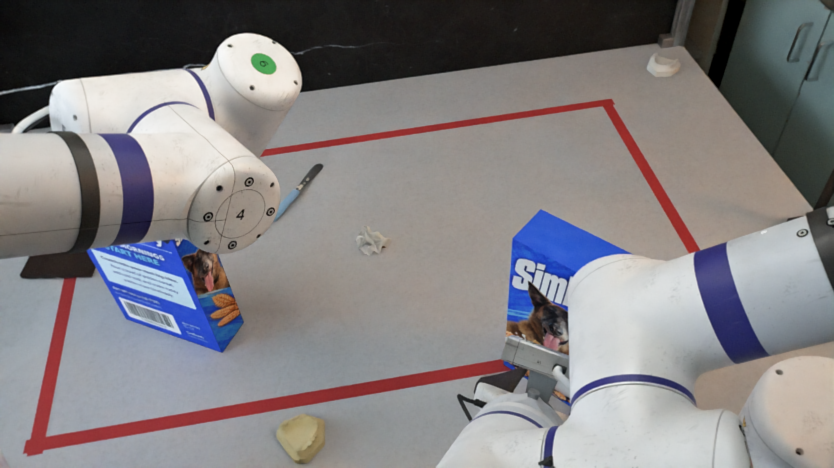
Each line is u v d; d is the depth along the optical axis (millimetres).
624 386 546
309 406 1155
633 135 1583
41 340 1277
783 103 1852
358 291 1316
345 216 1454
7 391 1206
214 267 1146
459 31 1714
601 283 622
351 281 1334
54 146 553
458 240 1391
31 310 1327
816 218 531
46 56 1591
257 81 768
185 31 1601
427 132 1629
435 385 1170
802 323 525
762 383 774
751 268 540
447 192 1487
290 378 1194
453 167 1541
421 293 1305
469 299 1289
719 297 549
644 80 1723
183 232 634
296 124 1676
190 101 745
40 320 1309
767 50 1885
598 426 536
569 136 1592
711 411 519
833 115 1671
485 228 1410
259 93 764
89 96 689
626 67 1764
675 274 580
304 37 1659
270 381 1192
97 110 688
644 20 1776
